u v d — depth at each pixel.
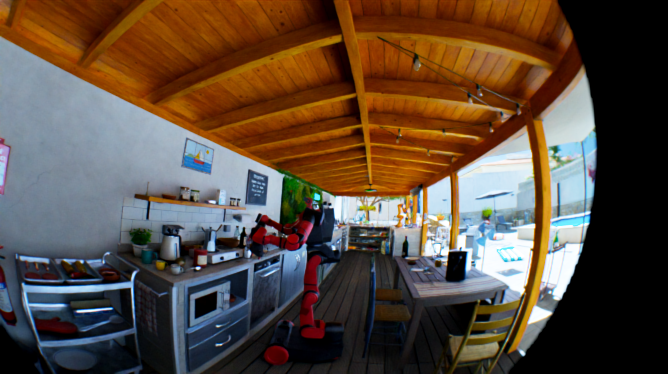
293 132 3.071
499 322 0.523
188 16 1.237
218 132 3.118
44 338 0.403
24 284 0.432
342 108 2.629
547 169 0.860
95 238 1.210
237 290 1.869
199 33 1.399
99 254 1.214
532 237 3.828
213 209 2.463
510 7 0.602
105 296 1.129
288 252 2.692
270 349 1.388
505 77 1.153
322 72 1.942
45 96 0.907
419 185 5.777
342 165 5.067
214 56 1.653
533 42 0.661
